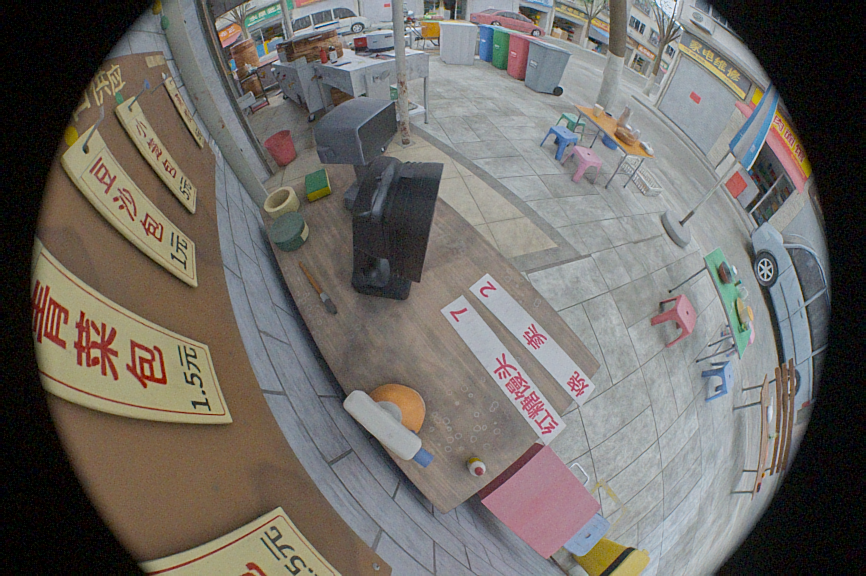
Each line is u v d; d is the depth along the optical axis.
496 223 1.576
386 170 0.261
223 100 0.981
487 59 3.442
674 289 1.313
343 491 0.198
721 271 0.843
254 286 0.354
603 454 0.958
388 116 0.396
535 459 0.540
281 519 0.083
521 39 2.276
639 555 0.331
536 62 2.349
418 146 1.947
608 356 1.200
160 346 0.081
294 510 0.106
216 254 0.235
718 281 0.865
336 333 0.456
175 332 0.108
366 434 0.411
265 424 0.157
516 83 2.916
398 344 0.450
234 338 0.192
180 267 0.136
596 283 1.400
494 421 0.391
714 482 0.576
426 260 0.523
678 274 1.452
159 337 0.084
